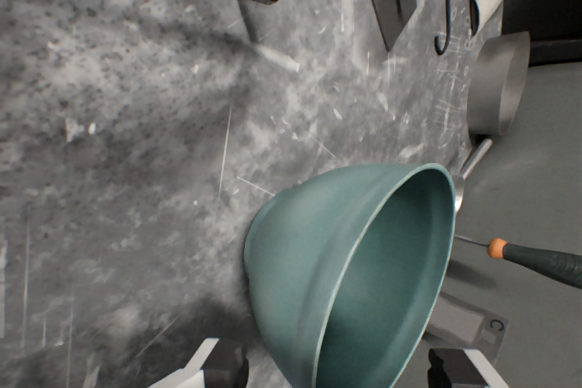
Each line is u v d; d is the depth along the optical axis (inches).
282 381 10.90
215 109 6.35
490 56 17.21
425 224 8.39
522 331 13.60
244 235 7.82
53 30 4.25
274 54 7.10
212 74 6.11
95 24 4.56
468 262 16.87
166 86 5.52
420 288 8.80
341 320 9.09
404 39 11.23
